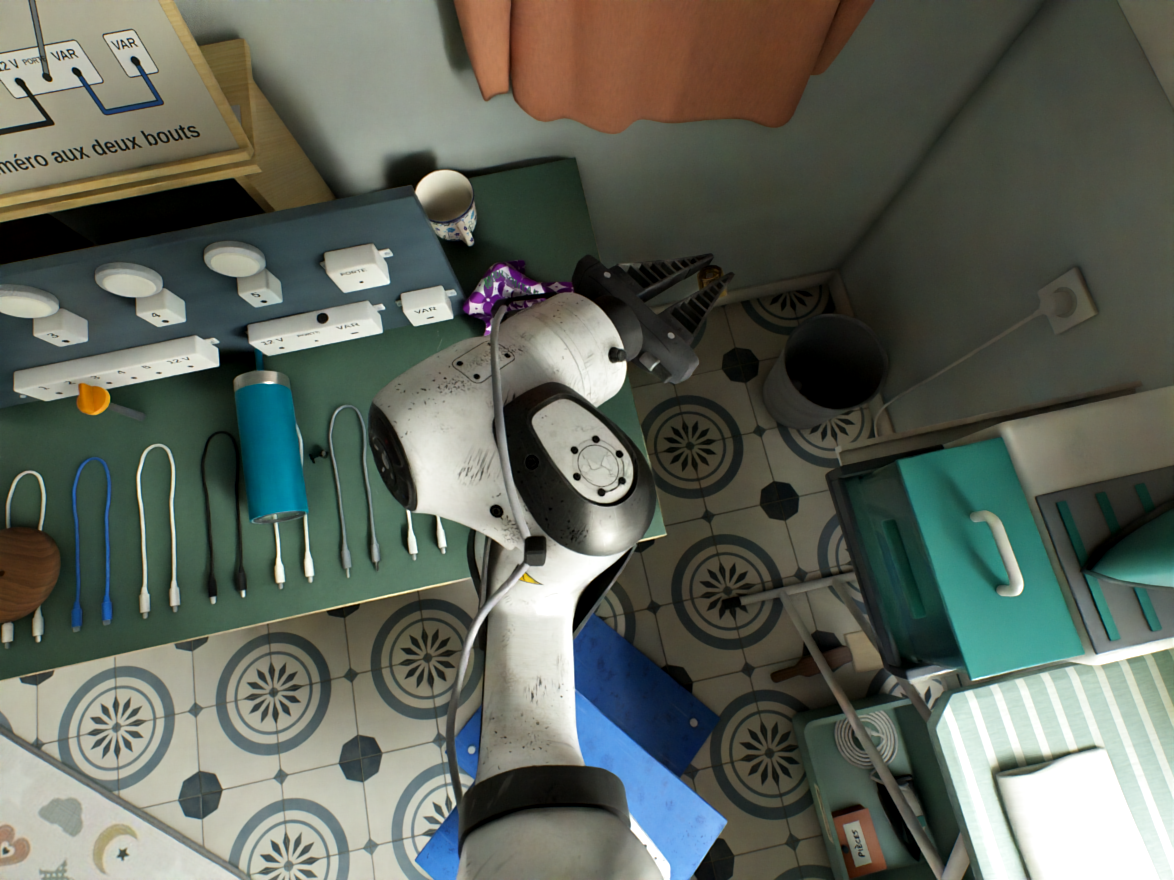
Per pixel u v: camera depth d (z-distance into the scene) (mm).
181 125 599
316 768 1471
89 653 810
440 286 818
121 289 660
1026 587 546
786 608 1486
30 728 1498
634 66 761
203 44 692
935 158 1207
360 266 688
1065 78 896
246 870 1420
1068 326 972
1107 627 535
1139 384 744
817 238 1483
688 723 1470
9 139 582
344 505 851
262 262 672
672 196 1181
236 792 1459
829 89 984
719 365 1693
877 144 1159
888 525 597
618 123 840
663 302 1655
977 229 1135
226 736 1488
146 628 816
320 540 840
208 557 837
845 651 1483
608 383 416
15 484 863
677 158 1072
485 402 345
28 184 614
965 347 1237
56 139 589
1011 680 660
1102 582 546
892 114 1081
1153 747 640
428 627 1541
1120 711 648
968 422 736
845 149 1153
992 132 1051
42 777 1461
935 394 1369
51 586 813
